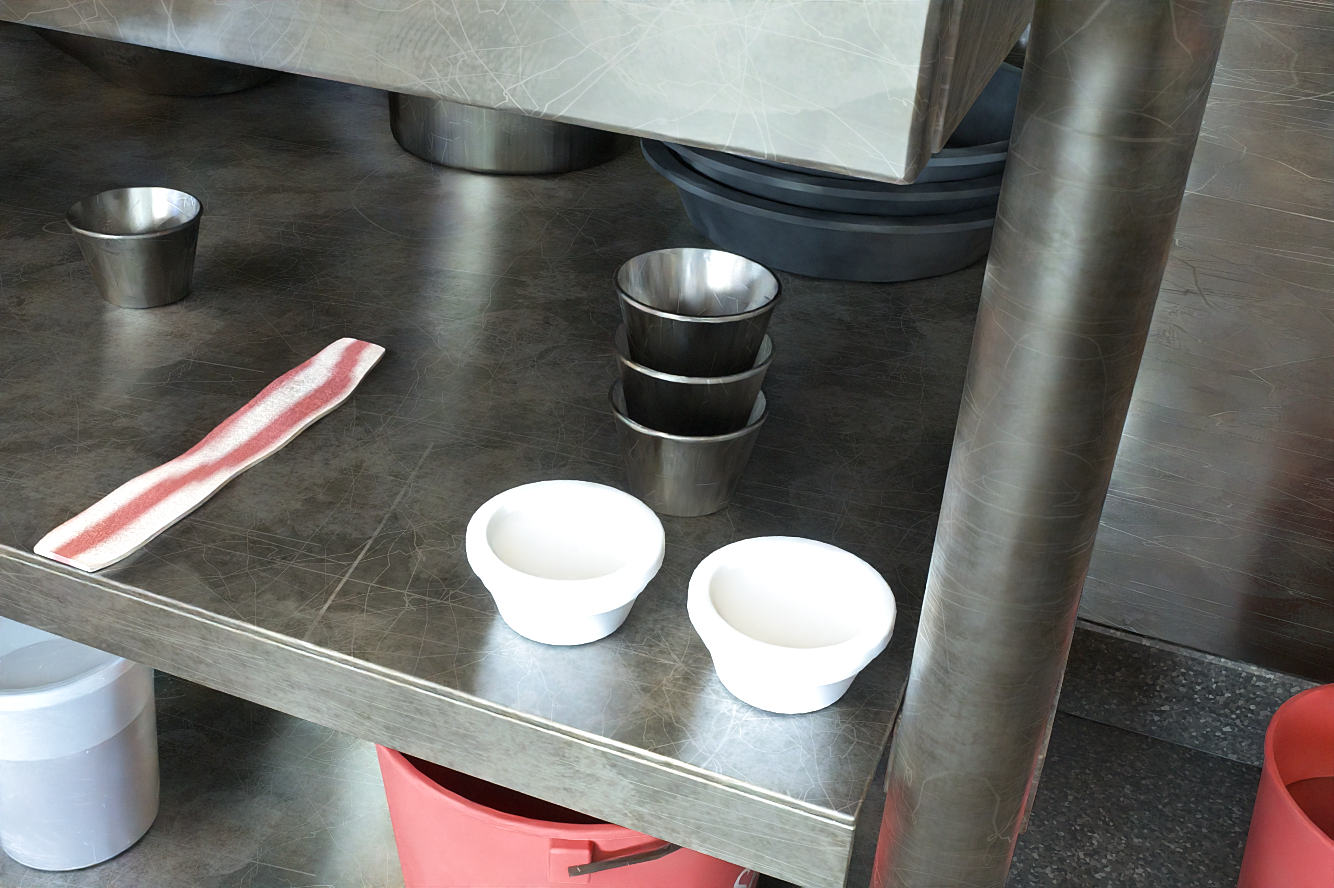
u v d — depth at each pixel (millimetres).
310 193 809
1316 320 1014
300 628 475
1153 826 1134
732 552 472
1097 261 317
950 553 373
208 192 802
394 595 493
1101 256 316
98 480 544
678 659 472
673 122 308
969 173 715
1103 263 317
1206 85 305
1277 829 921
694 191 730
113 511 521
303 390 607
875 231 698
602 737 438
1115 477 1128
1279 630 1138
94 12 351
